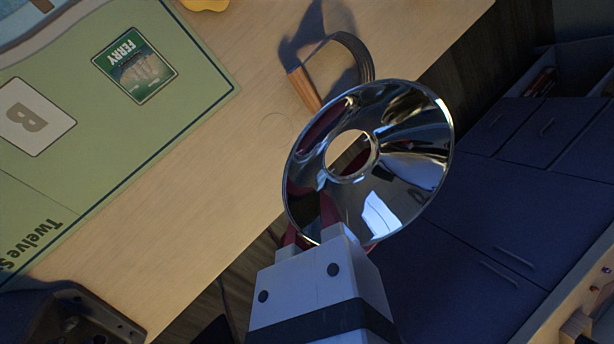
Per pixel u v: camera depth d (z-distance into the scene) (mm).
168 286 383
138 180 322
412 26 410
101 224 320
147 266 361
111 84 279
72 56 260
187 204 356
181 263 380
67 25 251
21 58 246
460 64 1439
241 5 307
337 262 108
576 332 771
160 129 312
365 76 405
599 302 890
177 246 369
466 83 1505
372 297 106
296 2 330
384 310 112
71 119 275
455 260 1022
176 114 313
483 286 899
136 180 321
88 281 335
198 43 299
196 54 302
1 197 272
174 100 308
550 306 739
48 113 266
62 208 297
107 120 288
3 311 282
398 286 1098
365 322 85
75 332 315
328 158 425
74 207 301
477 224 1066
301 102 376
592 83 1538
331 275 103
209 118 332
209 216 374
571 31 1468
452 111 1532
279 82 354
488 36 1457
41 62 252
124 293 360
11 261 293
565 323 799
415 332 935
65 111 271
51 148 276
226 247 401
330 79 382
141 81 287
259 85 344
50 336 288
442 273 1019
